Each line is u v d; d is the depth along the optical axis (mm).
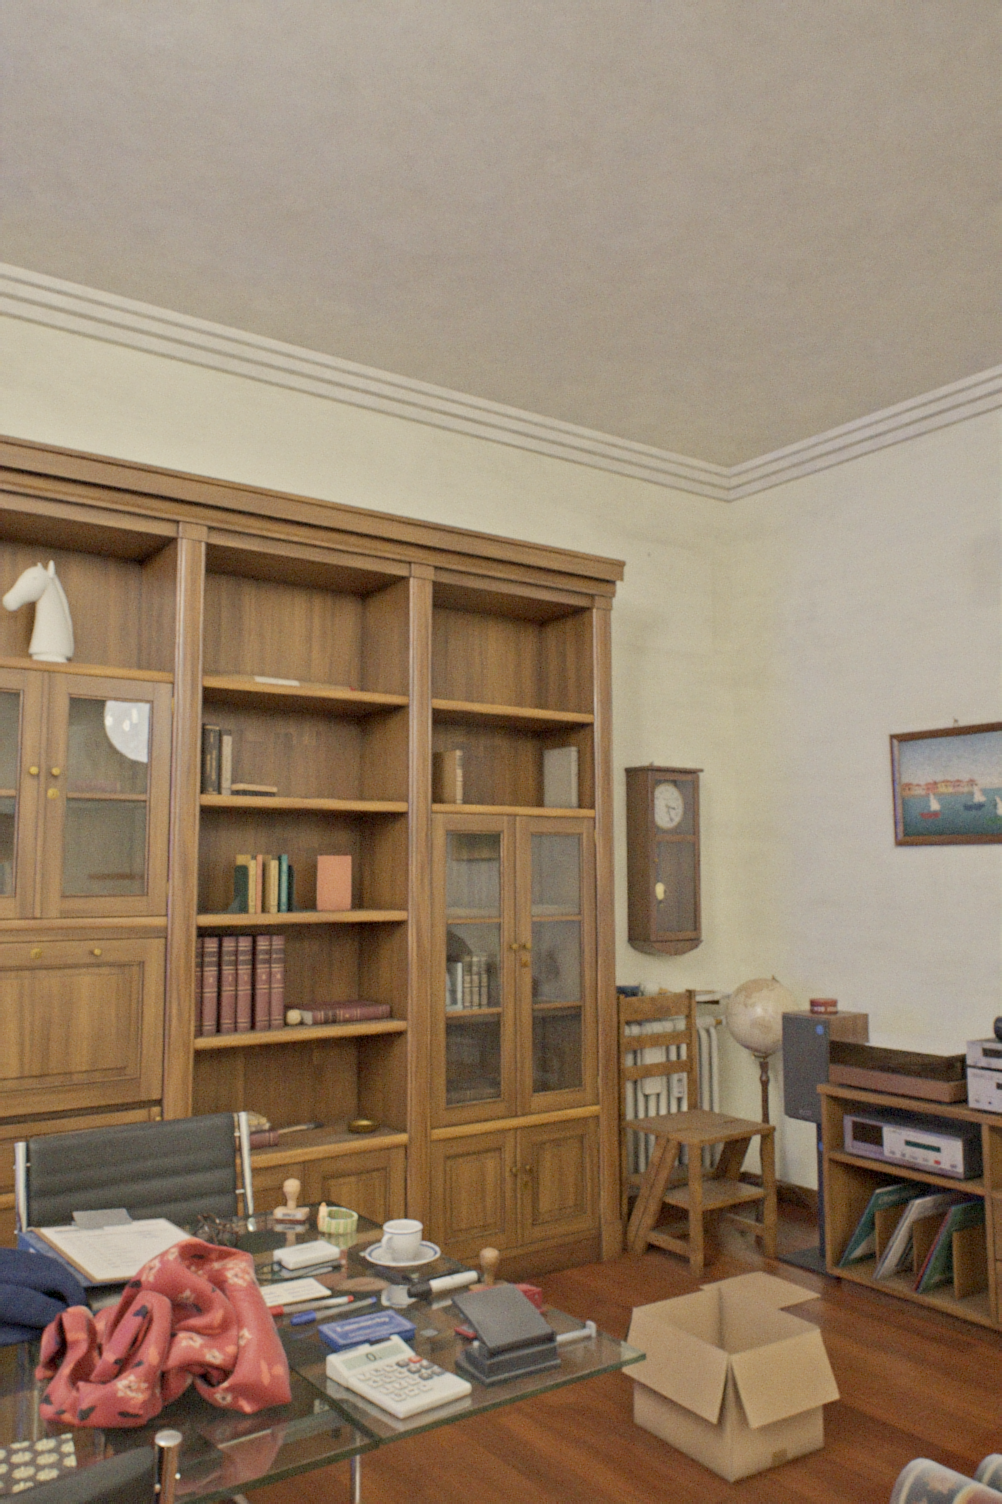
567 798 4403
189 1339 1369
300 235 3352
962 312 3822
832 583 4893
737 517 5358
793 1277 3986
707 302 3751
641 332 3958
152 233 3340
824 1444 2819
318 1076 3949
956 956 4325
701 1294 3079
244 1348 1383
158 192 3140
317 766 4049
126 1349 1337
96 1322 1523
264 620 3981
